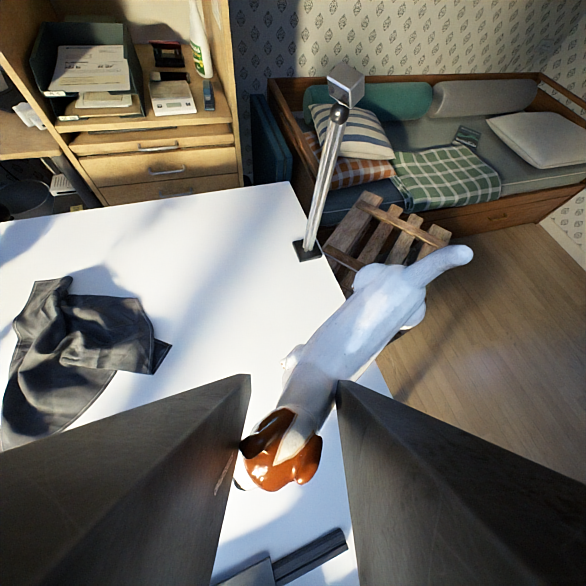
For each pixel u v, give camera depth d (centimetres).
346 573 35.3
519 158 155.9
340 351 11.1
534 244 190.0
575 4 151.0
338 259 84.7
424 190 123.3
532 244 189.8
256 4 111.6
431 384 131.0
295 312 53.8
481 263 175.2
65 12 97.5
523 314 158.2
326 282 58.2
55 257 54.2
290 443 7.9
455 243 182.0
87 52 86.0
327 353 11.1
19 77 67.2
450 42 148.4
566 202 184.4
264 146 129.0
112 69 82.9
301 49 130.1
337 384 10.0
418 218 100.0
